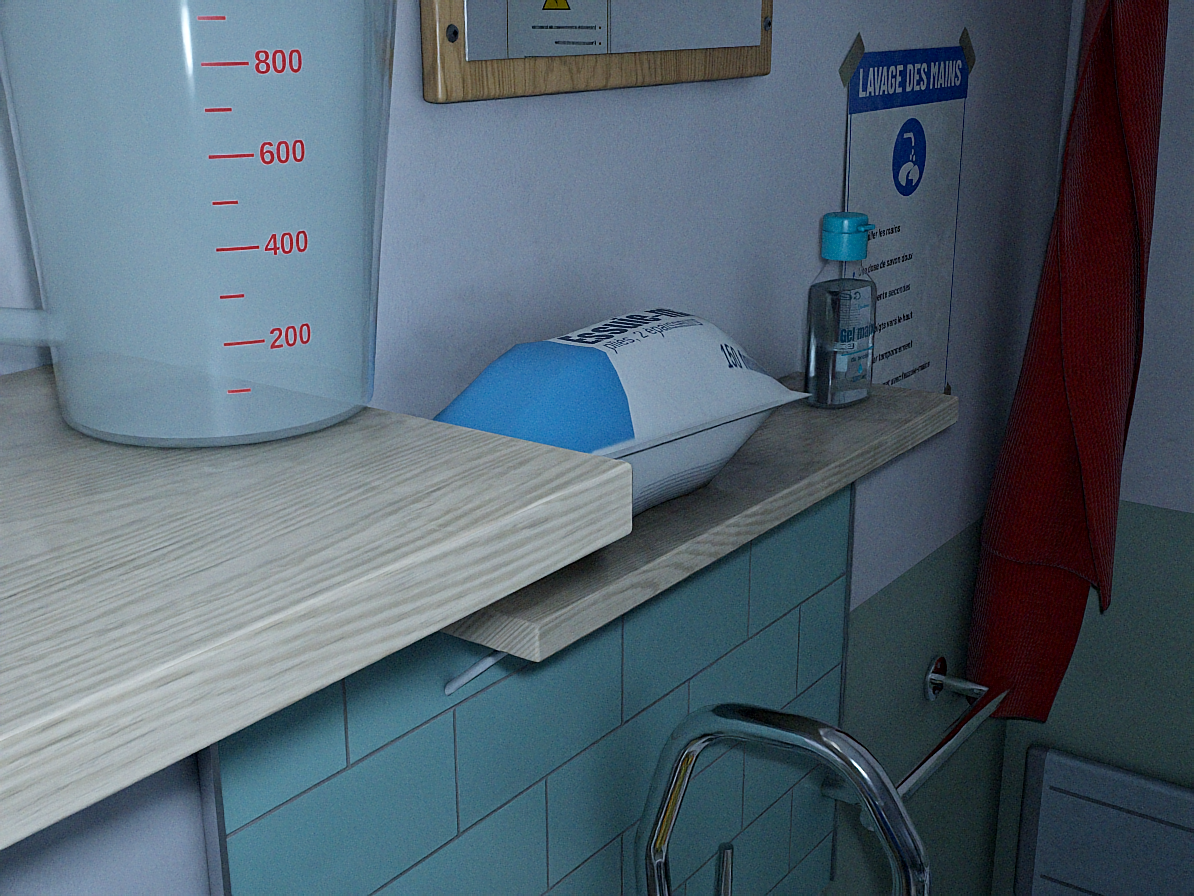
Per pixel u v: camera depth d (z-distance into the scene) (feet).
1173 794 4.689
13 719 0.864
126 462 1.344
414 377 2.248
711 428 2.354
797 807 3.648
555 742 2.697
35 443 1.402
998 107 3.997
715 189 2.870
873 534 3.811
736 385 2.419
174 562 1.104
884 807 2.531
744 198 2.967
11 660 0.941
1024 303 4.445
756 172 2.988
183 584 1.063
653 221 2.711
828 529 3.508
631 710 2.901
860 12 3.237
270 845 2.128
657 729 3.000
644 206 2.678
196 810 2.037
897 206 3.563
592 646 2.742
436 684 2.378
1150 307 4.412
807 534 3.418
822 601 3.553
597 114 2.512
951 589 4.362
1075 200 3.873
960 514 4.314
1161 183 4.304
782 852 3.622
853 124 3.293
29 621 1.000
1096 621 4.762
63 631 0.984
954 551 4.325
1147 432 4.511
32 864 1.827
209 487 1.274
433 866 2.458
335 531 1.168
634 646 2.867
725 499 2.436
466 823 2.514
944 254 3.859
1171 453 4.484
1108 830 4.851
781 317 3.187
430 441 1.405
